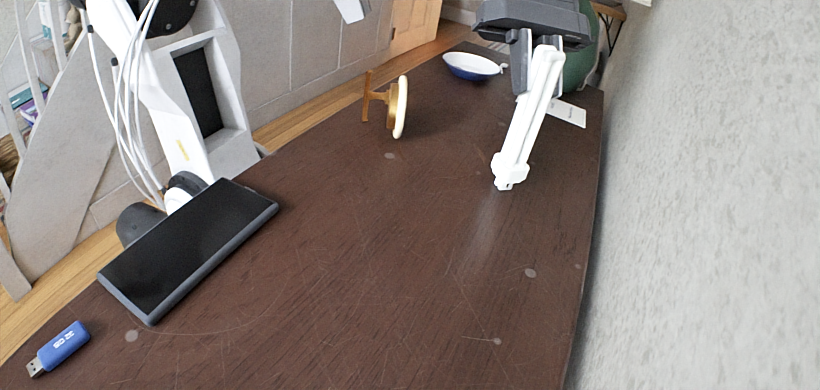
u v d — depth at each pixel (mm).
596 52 644
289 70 1939
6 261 847
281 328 255
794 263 95
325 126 466
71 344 198
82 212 1135
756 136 150
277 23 1692
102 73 1013
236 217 313
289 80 1977
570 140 547
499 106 594
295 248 313
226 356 231
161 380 207
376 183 395
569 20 325
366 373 241
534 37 357
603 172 564
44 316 919
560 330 287
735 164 167
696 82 267
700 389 124
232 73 533
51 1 728
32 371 174
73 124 985
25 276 954
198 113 544
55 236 1048
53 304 961
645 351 193
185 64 498
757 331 104
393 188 393
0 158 1030
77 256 1126
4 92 706
